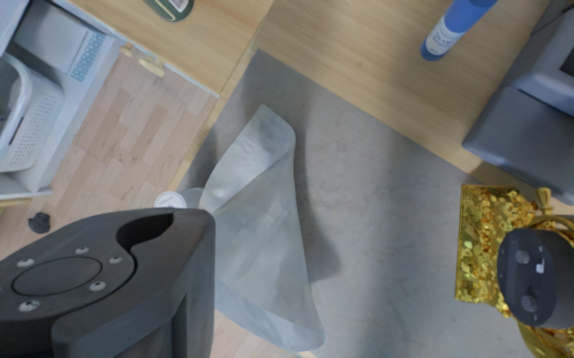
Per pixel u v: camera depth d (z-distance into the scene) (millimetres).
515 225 236
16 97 1179
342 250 304
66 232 125
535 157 252
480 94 283
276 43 305
